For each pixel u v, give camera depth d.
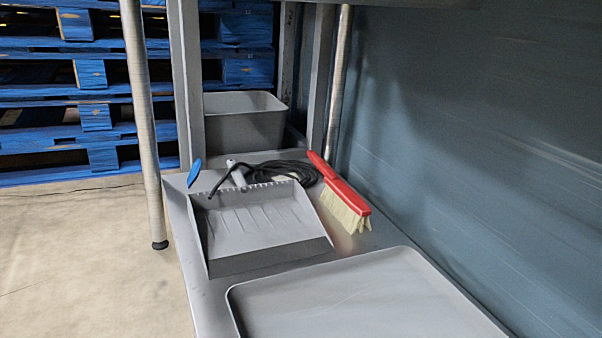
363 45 0.977
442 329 0.577
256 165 1.017
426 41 0.772
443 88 0.746
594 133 0.513
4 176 1.254
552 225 0.581
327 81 1.103
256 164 1.046
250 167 0.954
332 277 0.661
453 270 0.784
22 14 1.816
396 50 0.861
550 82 0.557
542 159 0.582
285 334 0.549
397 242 0.770
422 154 0.824
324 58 1.067
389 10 0.866
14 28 1.350
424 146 0.816
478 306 0.629
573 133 0.537
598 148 0.511
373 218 0.843
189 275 0.646
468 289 0.753
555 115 0.557
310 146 1.183
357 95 1.031
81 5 1.096
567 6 0.525
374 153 0.992
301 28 1.301
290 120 1.498
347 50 0.963
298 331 0.555
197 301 0.596
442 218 0.793
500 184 0.655
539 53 0.567
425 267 0.685
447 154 0.758
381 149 0.961
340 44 0.954
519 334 0.660
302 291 0.626
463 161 0.723
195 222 0.722
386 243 0.764
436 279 0.661
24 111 1.442
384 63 0.906
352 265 0.682
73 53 1.145
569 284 0.570
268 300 0.604
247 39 1.326
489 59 0.645
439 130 0.770
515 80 0.607
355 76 1.029
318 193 0.926
